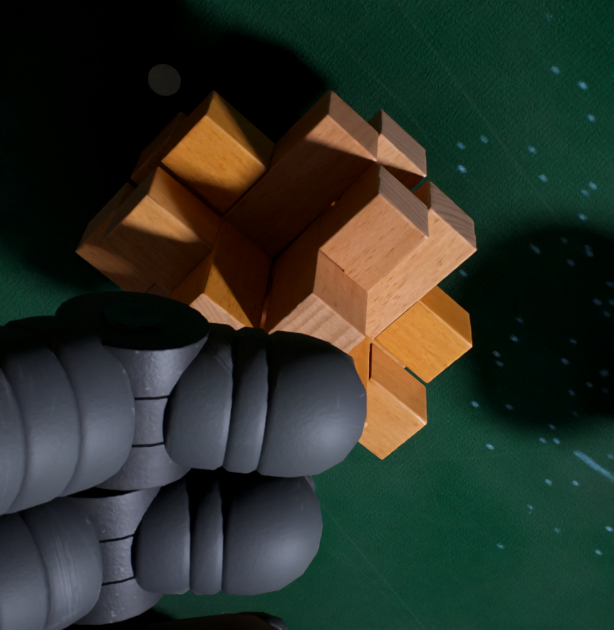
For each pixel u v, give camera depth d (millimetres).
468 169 305
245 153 254
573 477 354
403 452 352
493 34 286
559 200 308
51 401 126
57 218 318
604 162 302
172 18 288
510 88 293
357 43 289
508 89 293
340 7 285
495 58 289
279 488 155
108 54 294
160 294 273
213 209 273
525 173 305
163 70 295
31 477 126
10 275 328
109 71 296
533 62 290
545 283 321
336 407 140
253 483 154
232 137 252
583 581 375
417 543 370
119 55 294
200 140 253
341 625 390
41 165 310
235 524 152
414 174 271
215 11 287
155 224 246
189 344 137
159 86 297
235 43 291
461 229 264
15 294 331
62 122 304
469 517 364
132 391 135
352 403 141
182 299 242
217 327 144
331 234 246
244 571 153
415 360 279
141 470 139
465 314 286
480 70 291
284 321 237
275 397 138
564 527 364
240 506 153
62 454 127
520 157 302
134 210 245
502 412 343
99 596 153
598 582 375
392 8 284
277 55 292
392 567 376
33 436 124
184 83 297
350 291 246
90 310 141
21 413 124
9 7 289
